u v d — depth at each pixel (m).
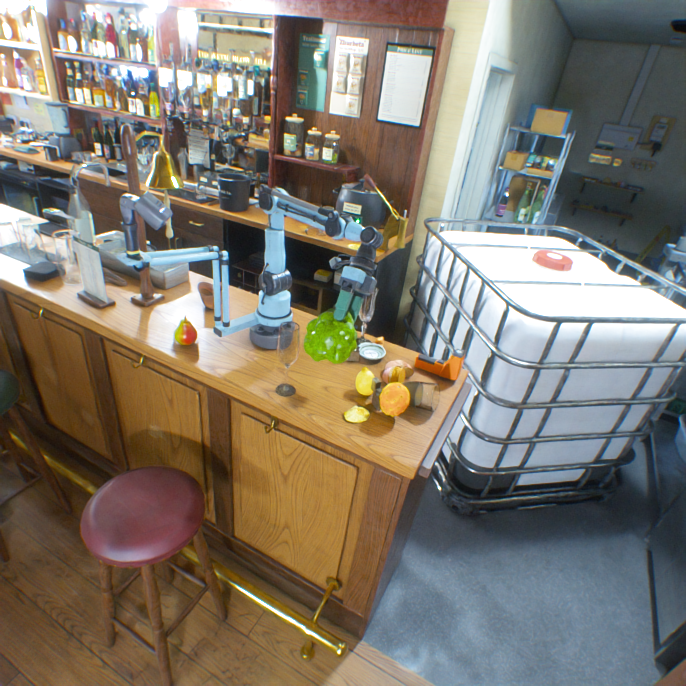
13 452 1.977
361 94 2.738
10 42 3.653
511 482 2.236
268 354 1.446
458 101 2.522
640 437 2.945
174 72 3.055
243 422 1.487
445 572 2.018
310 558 1.660
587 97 5.934
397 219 2.479
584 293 1.987
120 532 1.195
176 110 3.178
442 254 2.378
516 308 1.711
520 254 2.359
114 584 1.810
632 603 1.982
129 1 2.993
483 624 1.836
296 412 1.223
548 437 2.061
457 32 2.379
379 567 1.475
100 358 1.741
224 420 1.525
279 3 2.542
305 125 3.000
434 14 2.214
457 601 1.908
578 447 2.185
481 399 2.026
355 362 1.462
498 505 2.378
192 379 1.510
